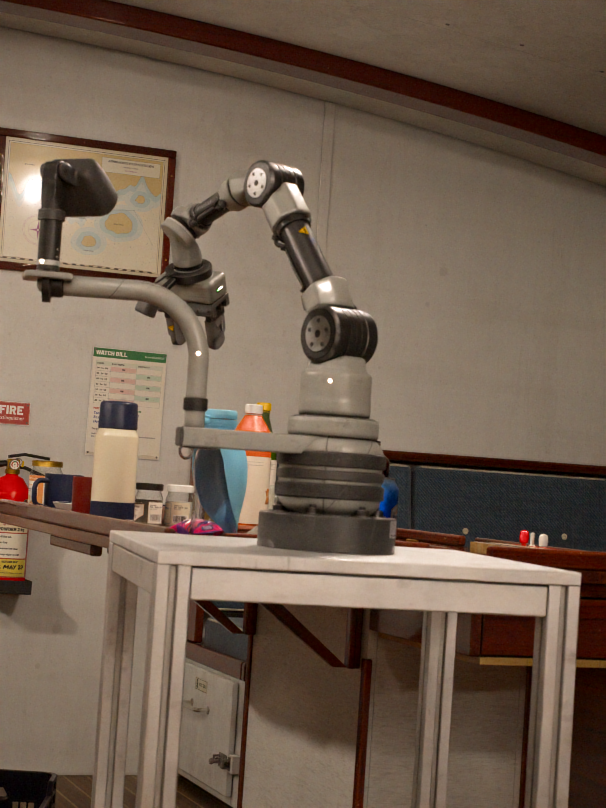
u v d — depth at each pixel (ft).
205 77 16.036
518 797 10.099
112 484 10.132
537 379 17.244
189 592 6.315
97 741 7.771
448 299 16.902
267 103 16.254
